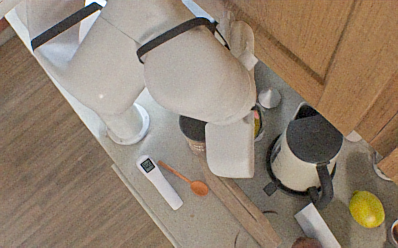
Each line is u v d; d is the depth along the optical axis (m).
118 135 1.020
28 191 1.999
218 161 0.438
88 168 2.008
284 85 1.052
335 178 0.939
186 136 0.879
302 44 0.436
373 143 0.490
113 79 0.331
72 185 1.983
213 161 0.440
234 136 0.432
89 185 1.972
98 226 1.885
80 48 0.338
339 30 0.372
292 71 0.501
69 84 0.337
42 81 2.254
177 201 0.926
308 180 0.836
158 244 1.819
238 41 0.440
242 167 0.430
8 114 2.197
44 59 0.354
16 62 2.335
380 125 0.447
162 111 1.066
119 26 0.321
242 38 0.442
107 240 1.854
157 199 0.974
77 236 1.878
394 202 0.899
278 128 1.007
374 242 0.870
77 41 0.431
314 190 0.870
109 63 0.326
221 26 0.431
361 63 0.365
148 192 0.983
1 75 2.312
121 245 1.837
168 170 0.999
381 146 0.477
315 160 0.743
